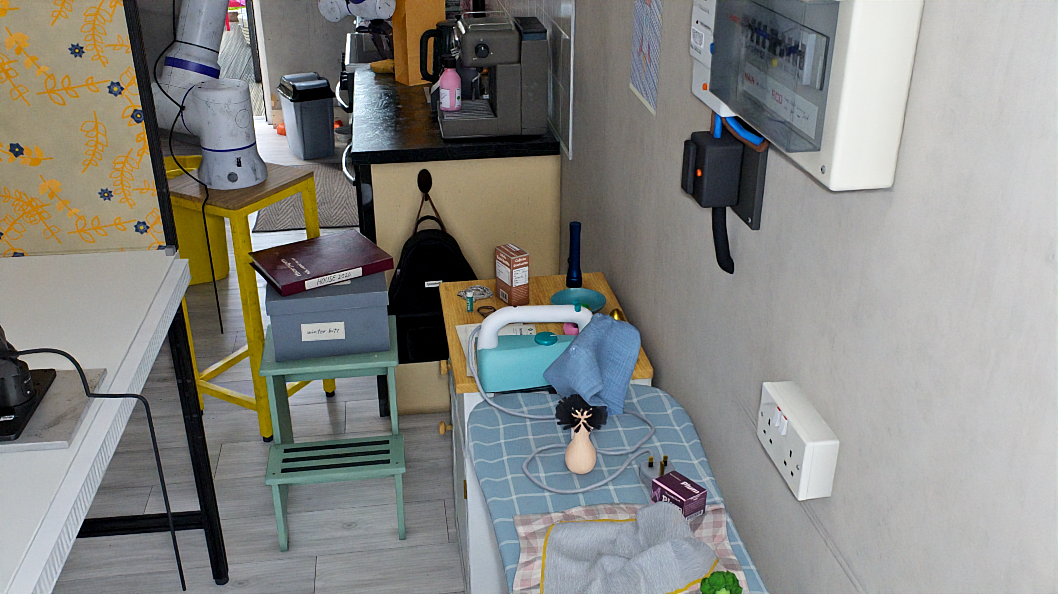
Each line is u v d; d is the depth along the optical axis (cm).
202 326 380.0
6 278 202.0
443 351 293.4
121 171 206.7
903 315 100.8
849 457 115.3
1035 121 78.3
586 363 148.9
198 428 230.9
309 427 316.7
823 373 120.8
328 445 264.9
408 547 264.4
